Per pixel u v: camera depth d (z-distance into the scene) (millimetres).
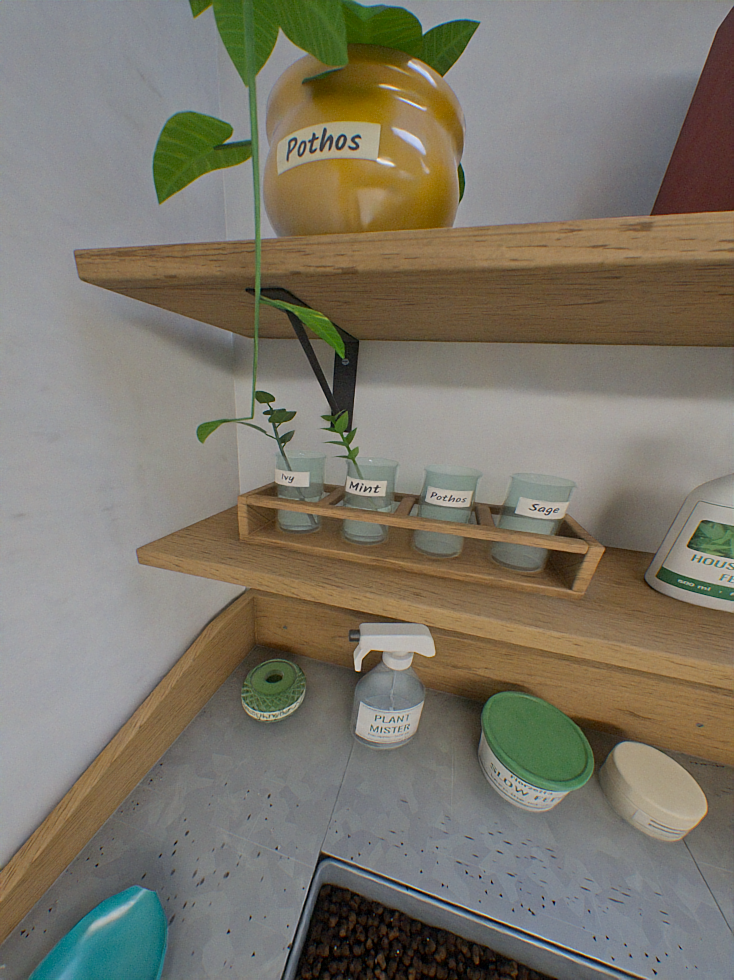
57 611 263
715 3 220
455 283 174
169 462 340
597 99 249
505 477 368
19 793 264
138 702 366
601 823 336
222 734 401
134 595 331
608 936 263
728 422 300
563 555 276
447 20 254
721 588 242
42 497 237
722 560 237
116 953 235
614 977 245
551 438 342
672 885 295
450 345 334
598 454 336
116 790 318
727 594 242
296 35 107
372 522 272
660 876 300
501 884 288
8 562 225
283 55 286
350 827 321
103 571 294
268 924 259
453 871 295
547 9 239
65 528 256
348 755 386
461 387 346
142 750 341
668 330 238
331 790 350
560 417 333
